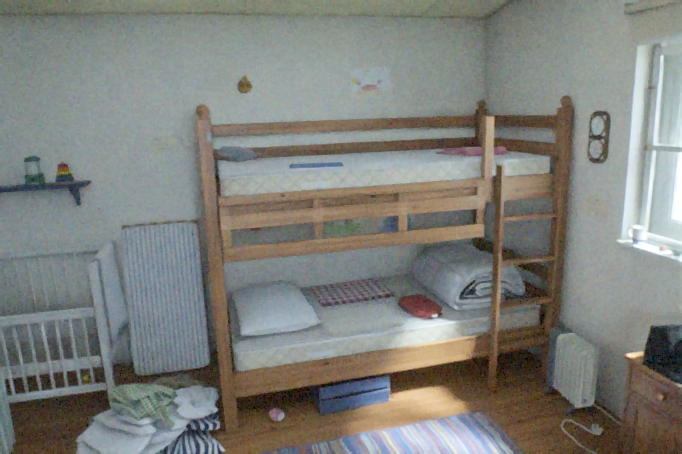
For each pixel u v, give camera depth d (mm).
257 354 2649
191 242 3290
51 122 3029
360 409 2833
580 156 2792
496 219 2760
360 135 3545
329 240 2525
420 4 3228
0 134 2970
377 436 2576
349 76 3440
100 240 3242
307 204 2498
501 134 3551
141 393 2395
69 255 3212
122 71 3074
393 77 3520
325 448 2495
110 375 2839
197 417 2464
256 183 2463
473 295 3241
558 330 2841
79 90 3033
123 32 3030
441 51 3570
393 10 3308
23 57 2919
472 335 2933
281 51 3292
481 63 3667
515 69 3316
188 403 2538
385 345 2832
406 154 3255
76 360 2782
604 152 2592
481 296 3218
